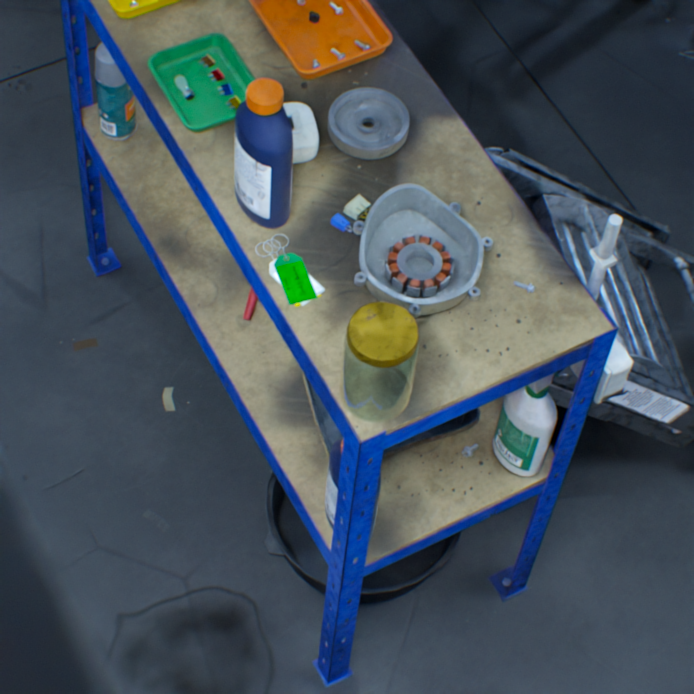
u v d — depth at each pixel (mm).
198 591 2923
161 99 2417
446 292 2254
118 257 3297
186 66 2451
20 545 201
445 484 2555
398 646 2888
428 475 2562
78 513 2991
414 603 2933
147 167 2854
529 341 2226
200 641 2872
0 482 207
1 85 3521
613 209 3207
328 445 2569
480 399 2207
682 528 3041
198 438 3088
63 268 3276
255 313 2705
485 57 3638
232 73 2448
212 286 2728
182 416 3111
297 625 2899
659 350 3013
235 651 2864
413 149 2392
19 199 3361
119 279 3269
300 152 2326
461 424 2605
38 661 186
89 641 2860
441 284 2233
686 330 3278
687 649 2912
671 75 3642
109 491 3018
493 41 3665
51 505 2996
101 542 2963
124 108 2819
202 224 2795
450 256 2259
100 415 3102
